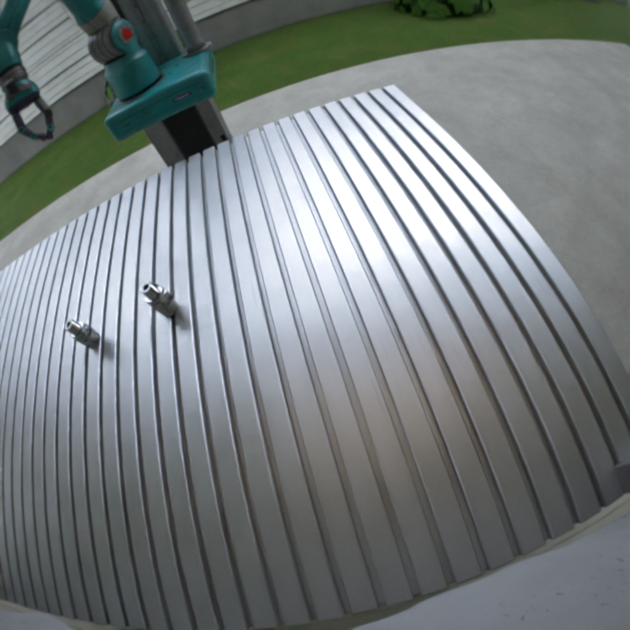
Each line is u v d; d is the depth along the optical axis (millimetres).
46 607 311
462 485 307
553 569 195
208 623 285
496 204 457
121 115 693
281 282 480
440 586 262
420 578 271
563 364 331
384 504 321
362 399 377
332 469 348
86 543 357
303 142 652
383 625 240
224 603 296
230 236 568
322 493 338
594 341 330
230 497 356
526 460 298
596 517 559
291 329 441
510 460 304
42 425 469
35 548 363
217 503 357
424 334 394
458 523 289
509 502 284
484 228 456
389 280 440
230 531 337
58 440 447
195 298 506
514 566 245
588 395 312
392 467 334
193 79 673
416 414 354
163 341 483
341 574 291
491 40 2296
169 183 684
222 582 309
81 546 356
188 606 303
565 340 343
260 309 467
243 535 332
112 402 455
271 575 305
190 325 484
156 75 706
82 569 345
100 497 387
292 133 658
